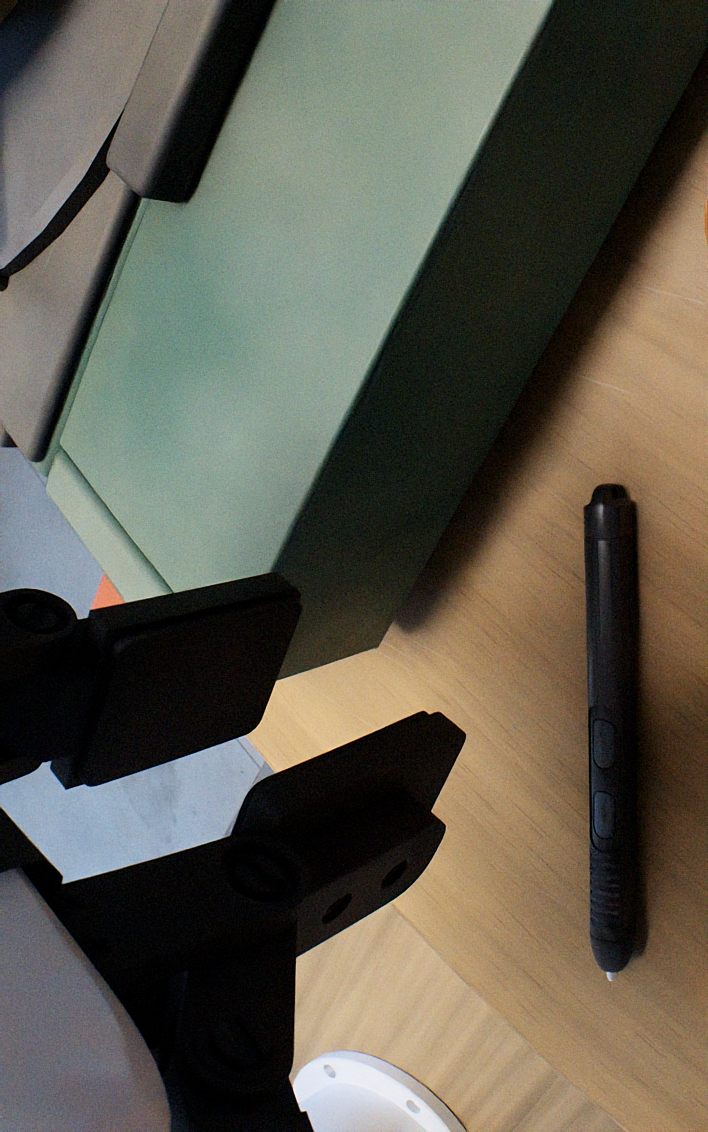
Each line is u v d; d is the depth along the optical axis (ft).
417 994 1.340
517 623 0.839
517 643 0.837
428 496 0.782
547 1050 0.790
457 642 0.874
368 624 0.833
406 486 0.747
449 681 0.877
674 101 0.725
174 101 0.683
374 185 0.627
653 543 0.769
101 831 5.872
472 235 0.631
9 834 0.280
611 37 0.623
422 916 0.882
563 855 0.797
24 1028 0.213
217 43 0.675
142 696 0.455
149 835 5.564
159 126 0.690
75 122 0.815
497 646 0.849
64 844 6.146
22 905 0.257
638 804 0.760
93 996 0.237
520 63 0.568
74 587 6.060
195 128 0.702
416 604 0.904
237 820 0.380
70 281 0.805
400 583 0.833
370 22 0.637
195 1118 0.245
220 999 0.292
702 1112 0.694
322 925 0.381
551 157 0.648
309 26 0.670
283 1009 0.297
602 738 0.742
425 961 1.335
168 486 0.736
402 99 0.617
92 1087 0.206
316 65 0.664
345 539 0.724
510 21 0.572
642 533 0.775
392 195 0.618
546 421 0.832
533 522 0.835
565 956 0.788
